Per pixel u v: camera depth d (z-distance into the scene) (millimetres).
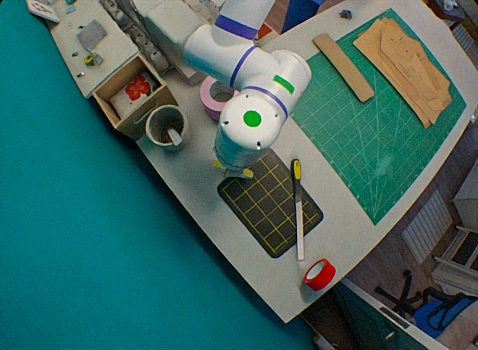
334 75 865
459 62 885
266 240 827
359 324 1405
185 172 844
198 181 842
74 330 179
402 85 849
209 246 995
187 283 532
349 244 829
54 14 787
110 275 309
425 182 843
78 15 808
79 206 354
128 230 466
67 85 666
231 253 827
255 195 836
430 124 855
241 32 436
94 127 690
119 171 656
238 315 648
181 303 434
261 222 831
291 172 828
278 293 818
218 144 484
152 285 394
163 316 347
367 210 833
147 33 971
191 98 860
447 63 882
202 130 853
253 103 421
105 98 828
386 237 1836
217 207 837
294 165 816
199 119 855
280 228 830
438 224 1835
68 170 389
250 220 831
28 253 190
